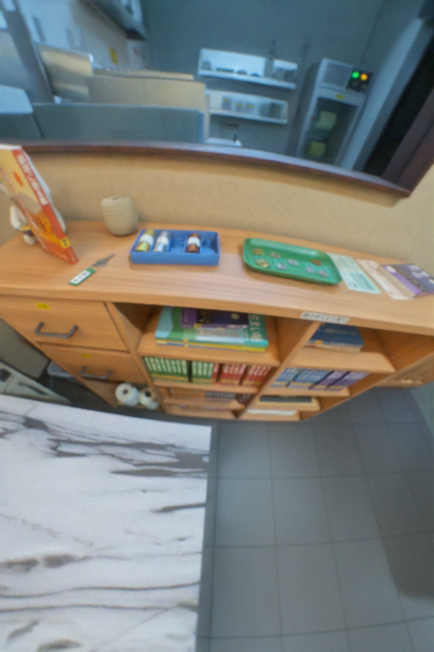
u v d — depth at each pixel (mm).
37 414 322
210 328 484
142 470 292
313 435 1056
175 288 304
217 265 349
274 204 418
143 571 215
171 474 293
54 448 293
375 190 367
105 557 219
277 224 458
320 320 322
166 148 324
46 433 305
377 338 569
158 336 456
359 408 1174
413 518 805
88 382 725
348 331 525
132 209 371
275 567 688
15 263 321
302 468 945
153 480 285
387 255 491
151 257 328
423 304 359
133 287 299
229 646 538
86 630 175
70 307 336
